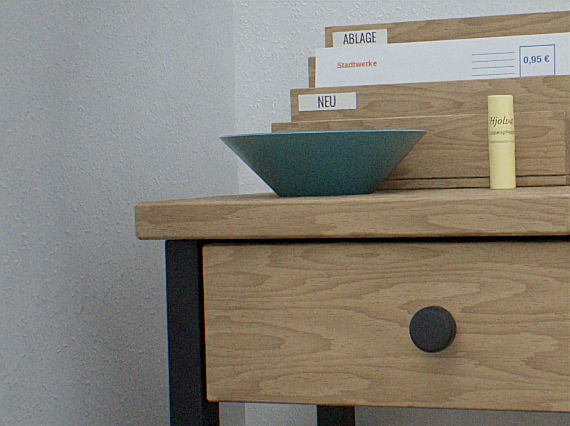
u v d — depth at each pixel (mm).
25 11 875
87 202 934
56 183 900
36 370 873
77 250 921
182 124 1061
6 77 854
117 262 967
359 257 811
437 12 1090
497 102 897
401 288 802
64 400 901
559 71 994
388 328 805
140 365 992
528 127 936
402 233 790
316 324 820
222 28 1130
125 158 982
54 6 905
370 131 837
